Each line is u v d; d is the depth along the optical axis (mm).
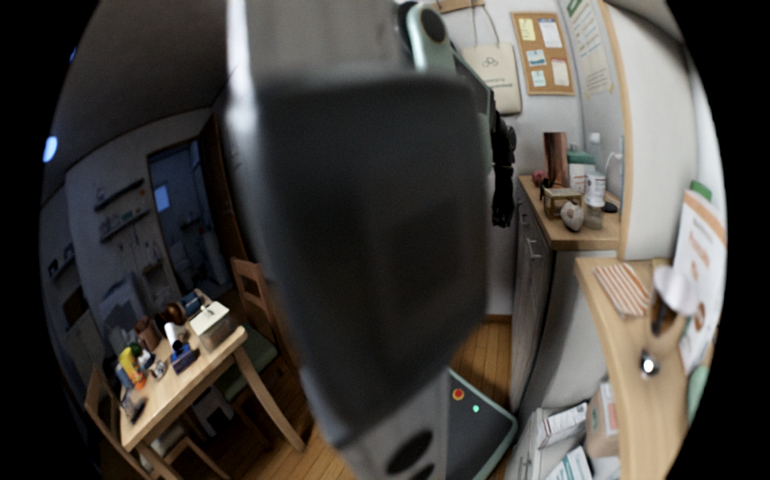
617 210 401
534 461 290
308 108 67
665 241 144
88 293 639
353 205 83
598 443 128
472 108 113
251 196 69
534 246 620
